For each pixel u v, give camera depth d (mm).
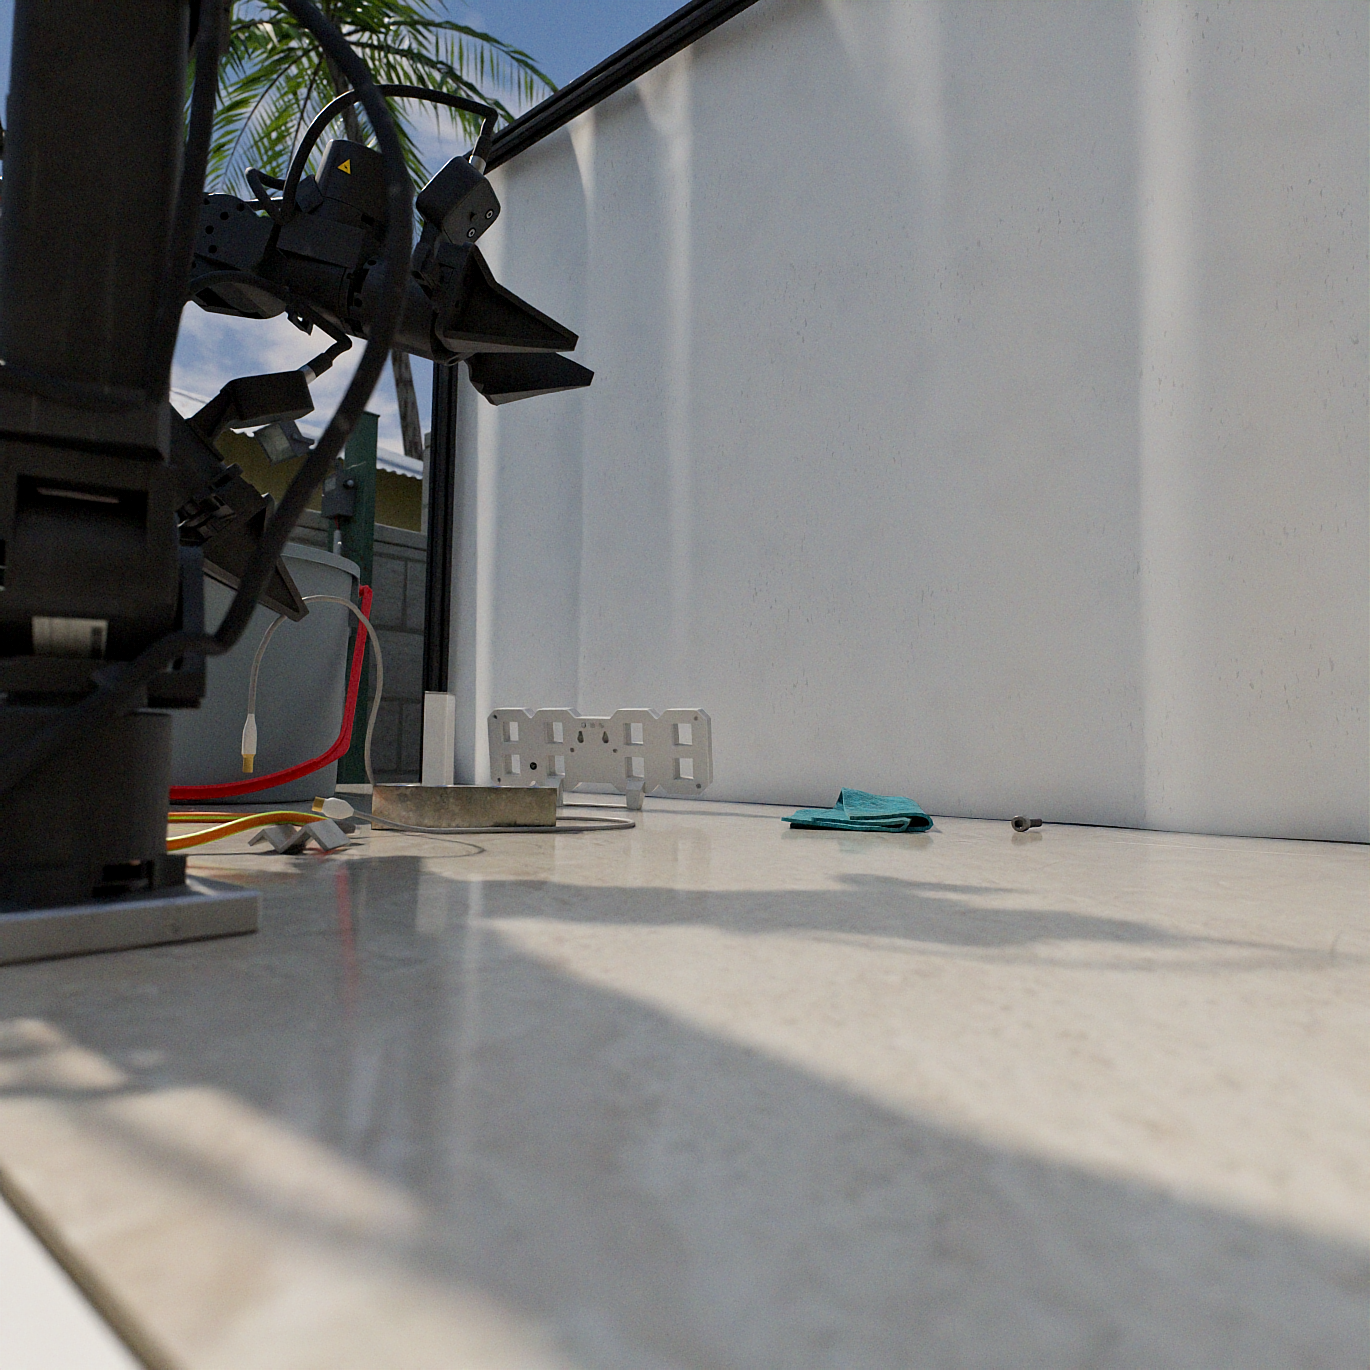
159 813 322
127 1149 151
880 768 1042
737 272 1214
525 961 286
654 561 1279
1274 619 793
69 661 307
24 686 300
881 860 568
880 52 1088
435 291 594
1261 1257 124
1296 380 797
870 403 1074
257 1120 163
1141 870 543
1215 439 824
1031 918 377
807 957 299
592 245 1396
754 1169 148
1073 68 945
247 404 603
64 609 316
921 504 1020
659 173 1314
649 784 992
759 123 1205
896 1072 193
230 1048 201
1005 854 615
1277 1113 175
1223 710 807
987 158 991
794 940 325
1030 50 973
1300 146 805
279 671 986
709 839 679
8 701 309
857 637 1073
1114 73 912
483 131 666
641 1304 111
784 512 1152
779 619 1148
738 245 1215
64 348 322
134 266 334
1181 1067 200
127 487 326
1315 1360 103
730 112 1235
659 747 984
